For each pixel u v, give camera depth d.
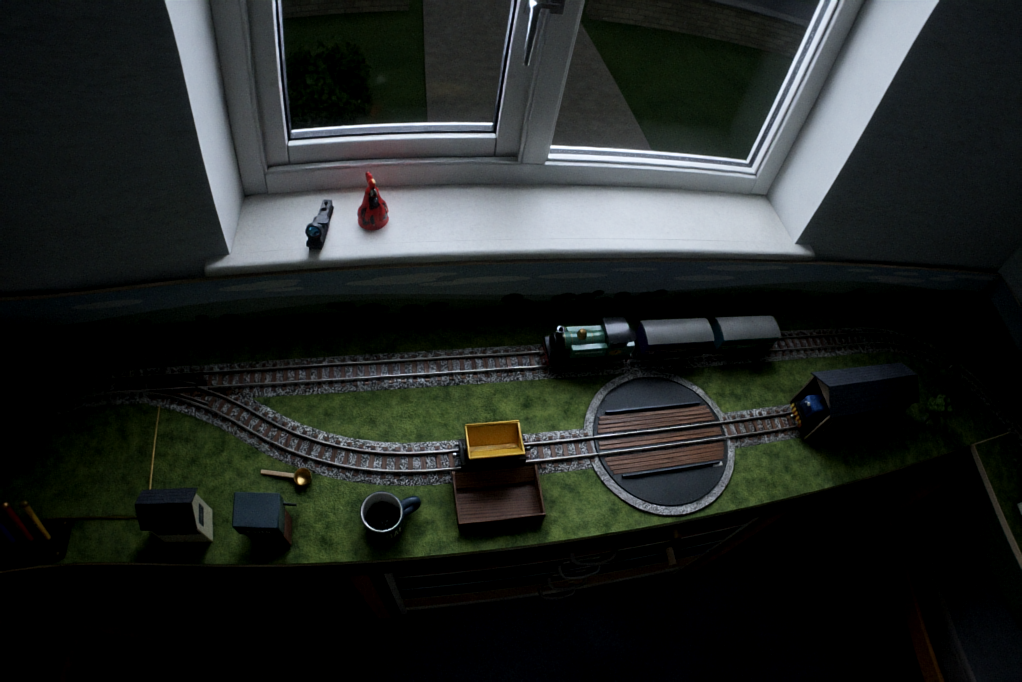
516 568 1.250
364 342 1.126
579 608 1.707
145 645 1.330
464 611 1.641
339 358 1.091
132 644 1.321
